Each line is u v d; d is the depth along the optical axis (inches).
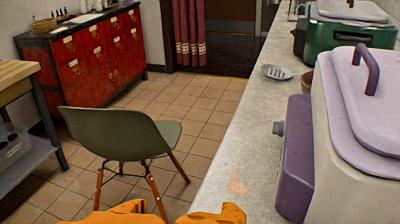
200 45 110.91
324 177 10.94
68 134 87.70
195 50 113.26
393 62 14.70
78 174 70.67
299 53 35.77
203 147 76.37
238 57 134.47
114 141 39.11
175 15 109.02
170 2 109.84
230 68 123.15
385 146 8.91
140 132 38.81
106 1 93.32
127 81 105.86
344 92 12.70
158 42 118.40
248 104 26.66
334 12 29.24
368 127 9.69
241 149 20.90
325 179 10.84
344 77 13.71
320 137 12.86
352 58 14.79
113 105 102.23
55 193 65.00
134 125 37.57
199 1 101.74
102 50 89.01
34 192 65.57
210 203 16.67
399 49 37.10
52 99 80.47
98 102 91.41
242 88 105.20
